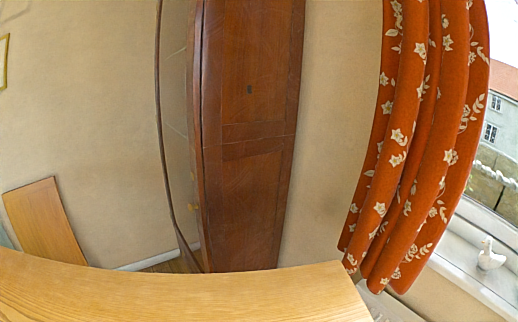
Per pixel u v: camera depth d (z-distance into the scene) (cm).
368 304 52.7
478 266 31.3
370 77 45.5
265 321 25.3
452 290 34.8
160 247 143.0
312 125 66.9
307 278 32.5
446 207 29.8
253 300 28.4
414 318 41.4
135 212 121.0
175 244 150.4
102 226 109.1
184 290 28.8
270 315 26.2
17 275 19.2
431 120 27.6
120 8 65.1
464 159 25.0
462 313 30.7
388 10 26.2
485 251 29.1
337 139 60.3
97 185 99.1
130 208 117.9
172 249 150.5
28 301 16.4
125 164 106.1
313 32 54.4
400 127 30.9
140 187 117.3
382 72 33.8
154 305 25.4
